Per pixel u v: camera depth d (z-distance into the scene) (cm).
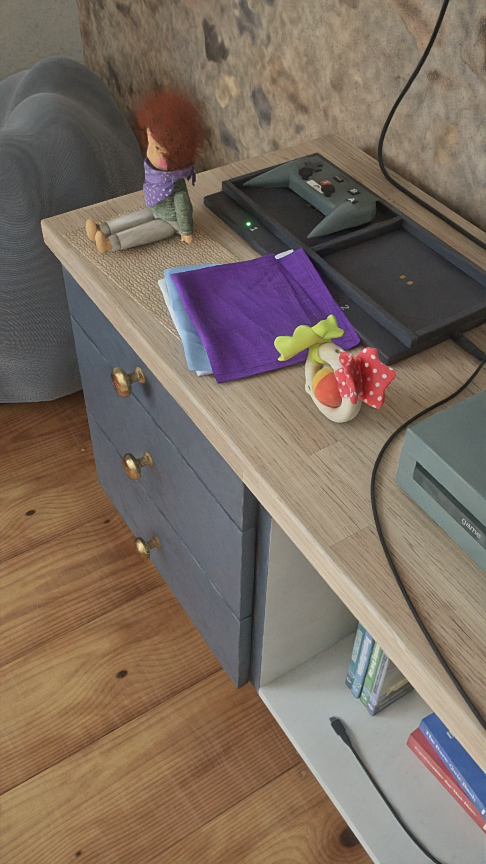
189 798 104.4
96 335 98.8
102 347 98.6
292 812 103.4
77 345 108.3
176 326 81.1
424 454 62.1
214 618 102.3
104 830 101.5
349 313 81.9
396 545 63.7
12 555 129.8
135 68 166.7
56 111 131.1
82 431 149.0
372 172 104.2
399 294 84.3
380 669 94.5
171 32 148.3
